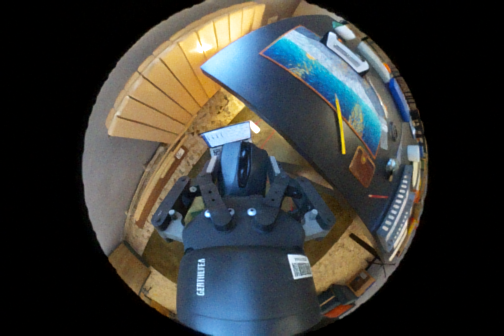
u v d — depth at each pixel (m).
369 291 0.763
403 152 0.322
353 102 0.270
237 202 0.100
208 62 0.230
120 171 0.561
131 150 0.586
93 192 0.292
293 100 0.257
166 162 0.906
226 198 0.103
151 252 0.996
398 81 1.138
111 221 0.582
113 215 0.608
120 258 0.626
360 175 0.286
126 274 0.494
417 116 0.259
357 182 0.293
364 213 0.308
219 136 0.852
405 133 0.320
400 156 0.318
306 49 0.245
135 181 0.812
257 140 1.011
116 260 0.513
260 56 0.240
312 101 0.261
